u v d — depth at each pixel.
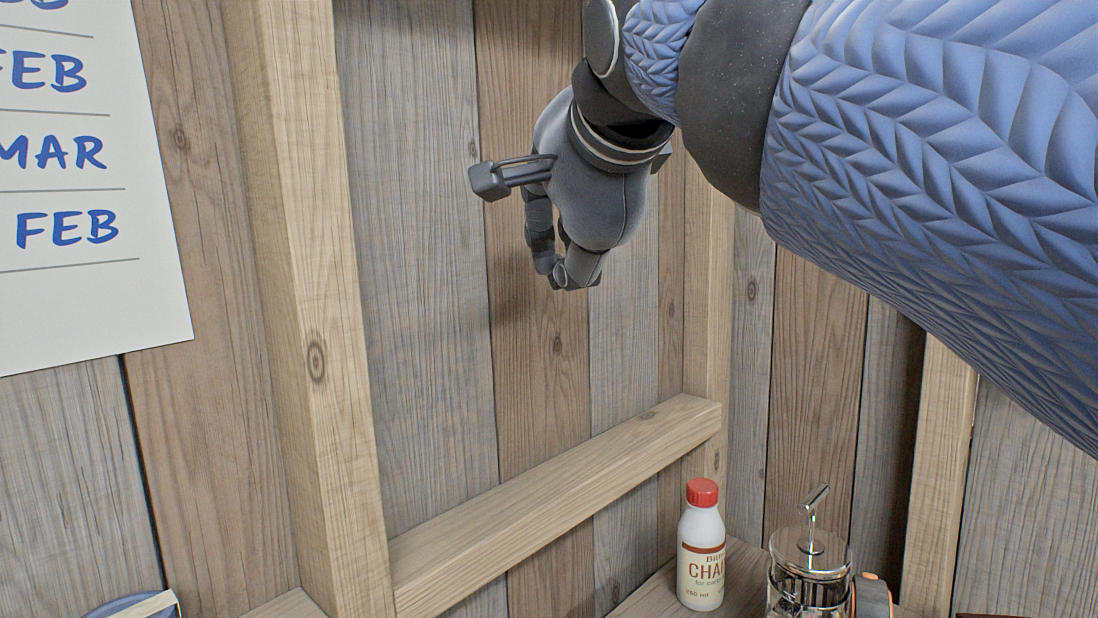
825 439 0.805
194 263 0.379
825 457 0.809
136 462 0.368
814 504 0.518
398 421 0.511
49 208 0.321
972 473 0.688
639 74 0.224
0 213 0.307
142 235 0.354
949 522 0.651
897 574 0.768
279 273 0.376
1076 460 0.619
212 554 0.408
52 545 0.342
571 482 0.611
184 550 0.394
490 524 0.537
